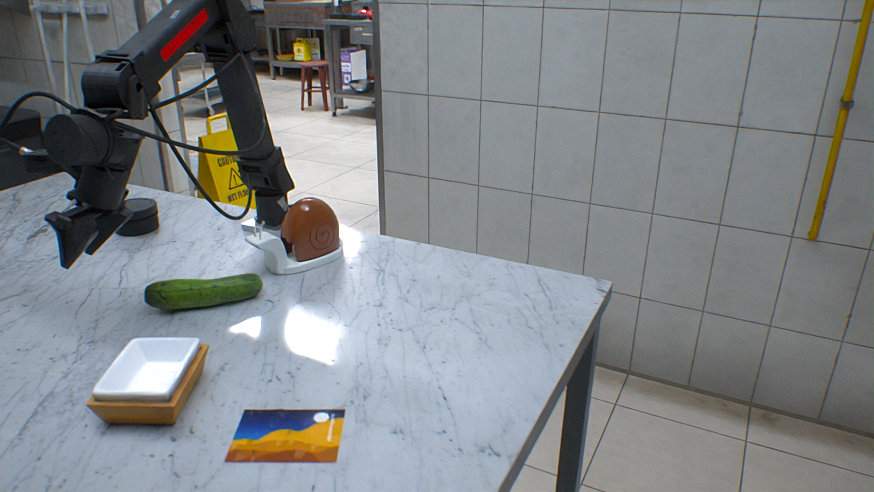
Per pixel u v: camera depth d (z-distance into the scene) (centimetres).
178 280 93.1
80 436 68.7
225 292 94.2
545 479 178.2
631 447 189.9
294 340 86.8
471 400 74.9
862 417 192.3
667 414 203.9
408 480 63.1
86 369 80.3
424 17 212.9
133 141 82.2
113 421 70.2
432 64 217.8
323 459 65.7
